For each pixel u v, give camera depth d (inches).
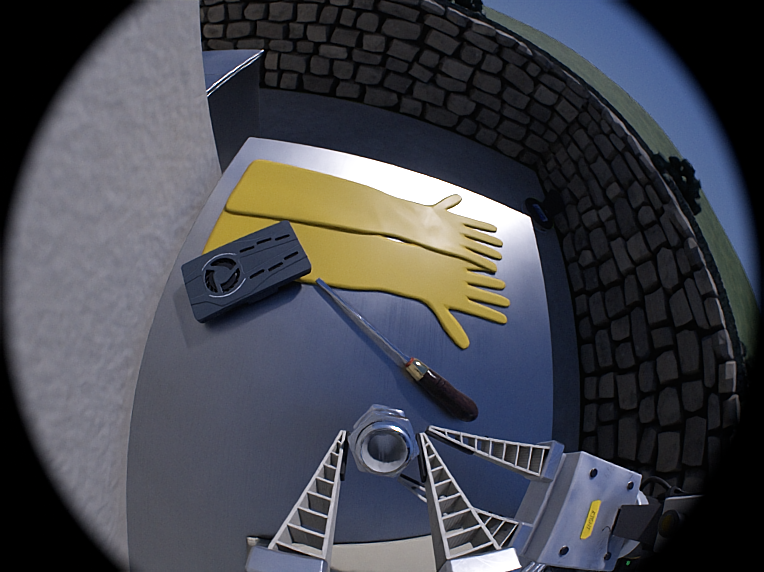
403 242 15.48
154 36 4.37
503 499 10.89
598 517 3.36
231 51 22.49
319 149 16.94
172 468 7.77
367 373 12.11
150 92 6.09
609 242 58.40
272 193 14.38
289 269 11.89
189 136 10.53
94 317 6.64
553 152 84.63
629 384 42.81
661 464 26.21
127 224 8.00
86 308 6.10
